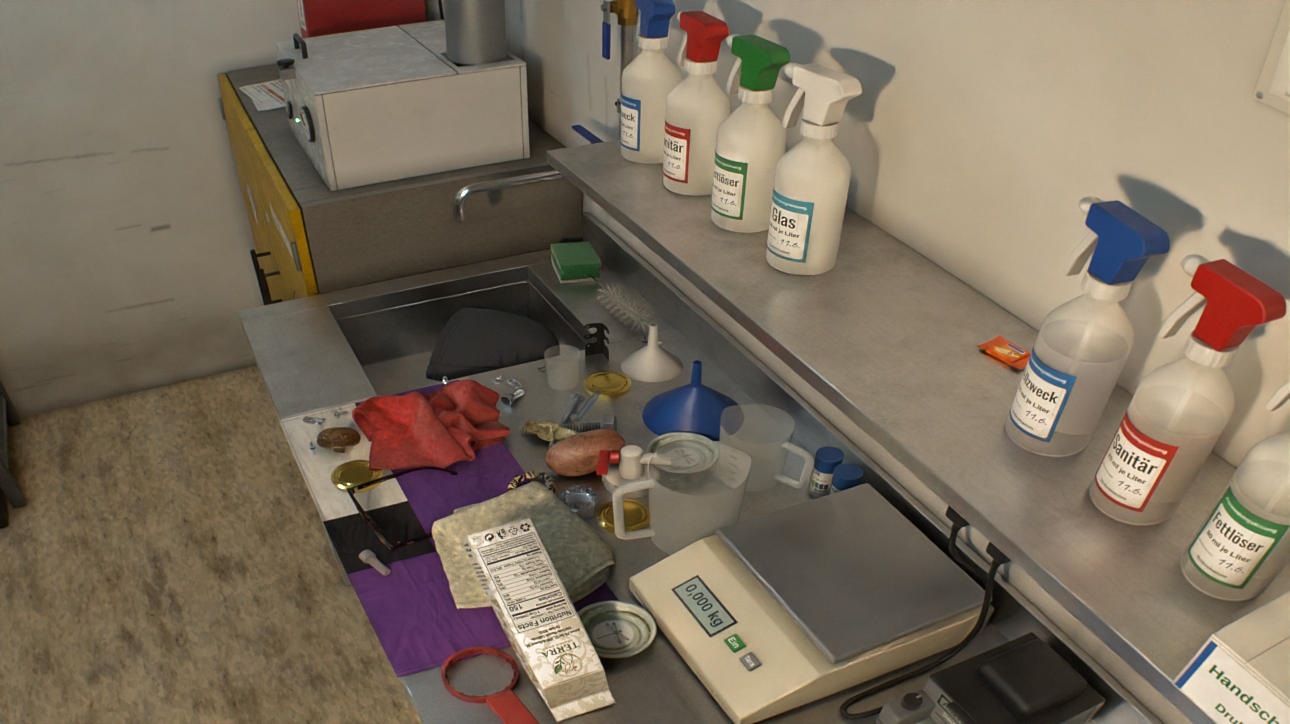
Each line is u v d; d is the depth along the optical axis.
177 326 2.873
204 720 1.988
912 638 1.128
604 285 1.906
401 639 1.199
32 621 2.179
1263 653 0.588
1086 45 0.846
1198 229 0.812
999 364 0.977
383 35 1.961
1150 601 0.717
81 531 2.445
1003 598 1.197
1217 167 0.773
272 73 2.394
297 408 1.578
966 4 0.955
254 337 1.742
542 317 1.984
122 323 2.786
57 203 2.469
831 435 1.443
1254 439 0.823
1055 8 0.859
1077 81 0.871
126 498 2.559
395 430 1.513
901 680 1.155
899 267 1.131
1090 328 0.772
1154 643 0.682
